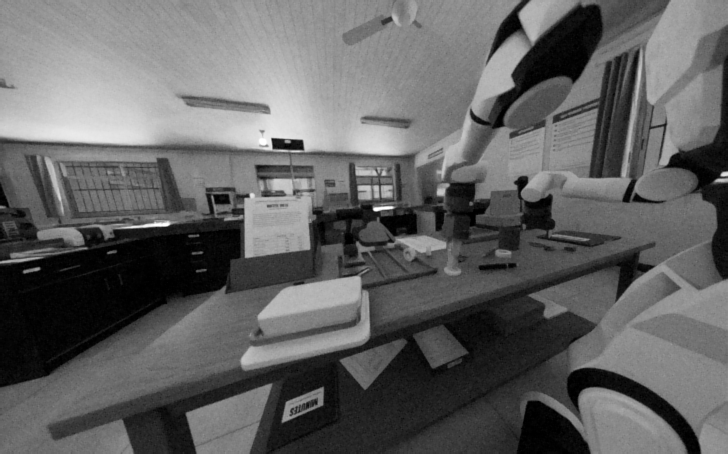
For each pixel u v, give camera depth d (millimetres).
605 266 725
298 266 580
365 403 631
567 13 176
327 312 302
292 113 3405
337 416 597
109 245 1400
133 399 232
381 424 570
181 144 4735
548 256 662
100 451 717
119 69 2155
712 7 191
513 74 224
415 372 734
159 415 268
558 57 188
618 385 303
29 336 1021
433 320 441
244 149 5409
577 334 886
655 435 262
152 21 1628
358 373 739
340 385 697
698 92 228
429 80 2642
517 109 238
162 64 2113
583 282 1837
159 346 317
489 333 920
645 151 1950
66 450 725
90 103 2789
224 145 4974
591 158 2240
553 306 1088
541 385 880
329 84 2620
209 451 701
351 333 293
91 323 1272
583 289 1708
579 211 2475
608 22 174
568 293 1654
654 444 264
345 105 3214
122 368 276
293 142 2577
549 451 531
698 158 270
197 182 5285
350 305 307
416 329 426
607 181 487
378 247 802
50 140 4078
